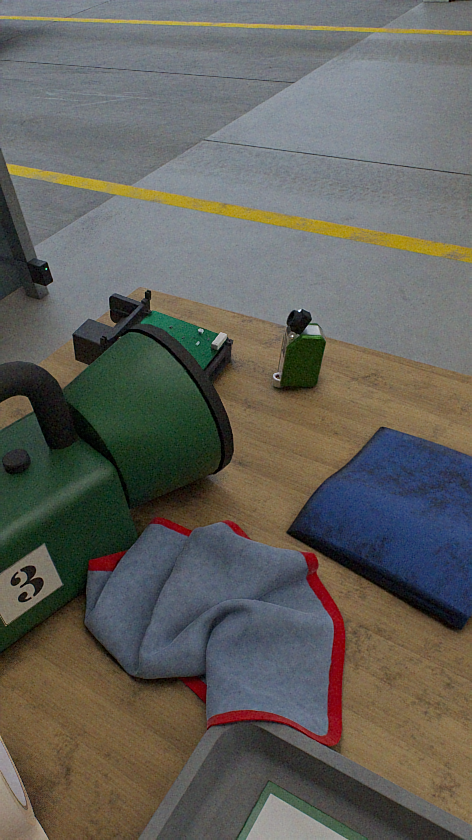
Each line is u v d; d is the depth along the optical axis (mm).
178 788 374
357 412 626
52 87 4790
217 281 2602
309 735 394
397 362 672
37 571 464
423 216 2797
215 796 392
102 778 412
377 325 2277
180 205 3134
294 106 3943
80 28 6062
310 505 537
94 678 461
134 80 4690
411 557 488
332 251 2671
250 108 4003
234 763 403
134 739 427
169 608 460
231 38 5224
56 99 4569
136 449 485
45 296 2664
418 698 426
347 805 379
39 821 398
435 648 449
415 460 567
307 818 379
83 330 679
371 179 3111
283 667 445
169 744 423
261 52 4847
